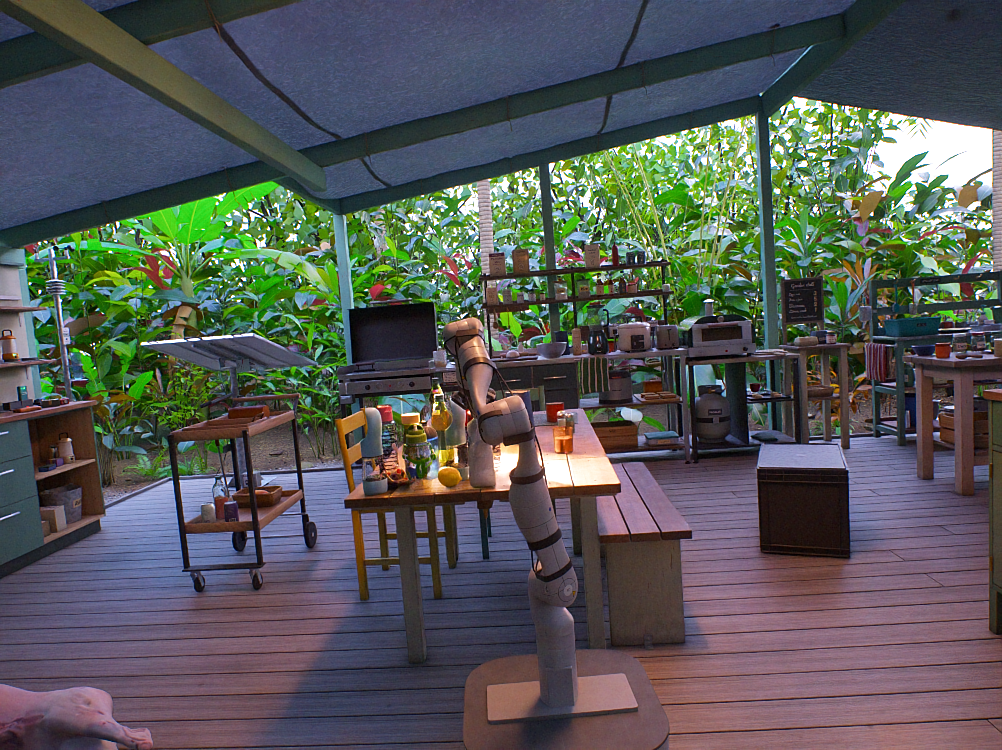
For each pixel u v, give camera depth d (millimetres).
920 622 2396
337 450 7719
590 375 5056
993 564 2250
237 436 3151
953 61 4274
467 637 2569
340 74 3078
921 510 3616
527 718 1506
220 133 2956
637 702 1546
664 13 3264
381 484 1940
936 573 2796
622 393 5207
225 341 5191
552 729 1469
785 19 3882
